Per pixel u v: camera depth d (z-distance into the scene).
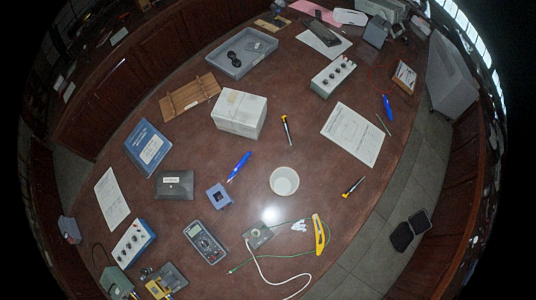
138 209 0.754
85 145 1.498
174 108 0.908
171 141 0.866
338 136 0.849
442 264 0.718
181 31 1.751
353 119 0.877
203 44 2.165
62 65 3.080
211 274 0.661
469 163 1.053
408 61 1.050
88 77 1.129
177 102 0.930
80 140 1.394
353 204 0.746
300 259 0.679
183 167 0.821
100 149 1.820
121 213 0.741
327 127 0.865
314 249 0.691
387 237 1.442
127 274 0.627
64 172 1.734
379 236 1.456
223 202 0.702
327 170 0.801
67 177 1.707
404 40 1.112
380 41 0.998
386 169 0.789
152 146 0.846
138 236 0.648
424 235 1.303
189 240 0.675
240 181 0.796
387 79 0.974
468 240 0.538
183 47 1.953
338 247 0.686
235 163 0.822
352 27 1.152
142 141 0.857
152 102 0.951
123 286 0.522
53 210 1.194
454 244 0.727
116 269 0.594
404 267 1.288
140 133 0.873
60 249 0.868
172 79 0.999
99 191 0.776
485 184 0.654
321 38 1.056
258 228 0.715
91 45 1.382
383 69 1.002
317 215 0.726
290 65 0.999
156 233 0.718
